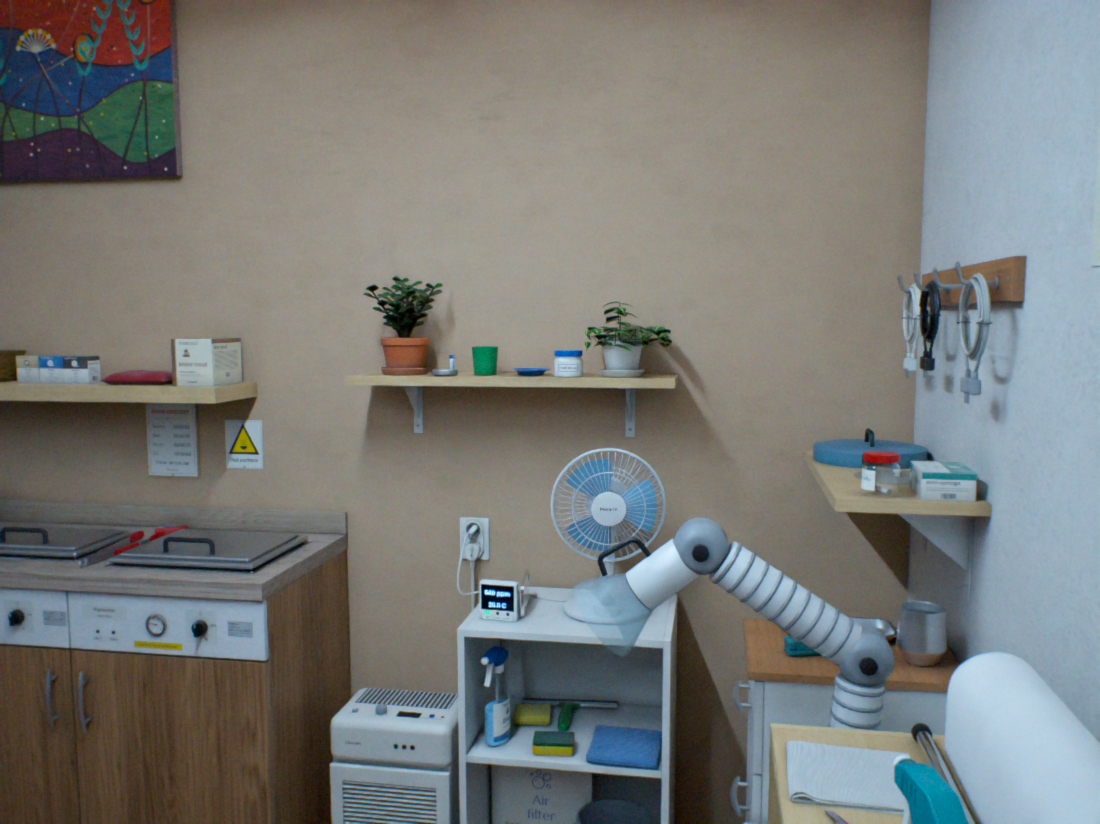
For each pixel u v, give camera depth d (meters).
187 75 2.508
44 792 2.250
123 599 2.156
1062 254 1.310
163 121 2.498
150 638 2.154
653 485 2.403
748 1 2.239
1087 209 1.224
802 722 1.713
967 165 1.824
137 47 2.489
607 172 2.340
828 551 2.343
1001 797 1.012
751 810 1.776
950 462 1.764
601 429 2.412
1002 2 1.612
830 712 1.534
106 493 2.684
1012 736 1.033
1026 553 1.441
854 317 2.273
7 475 2.735
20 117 2.570
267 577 2.130
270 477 2.589
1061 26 1.329
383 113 2.425
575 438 2.426
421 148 2.417
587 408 2.412
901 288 2.059
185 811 2.186
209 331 2.575
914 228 2.228
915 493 1.720
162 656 2.154
